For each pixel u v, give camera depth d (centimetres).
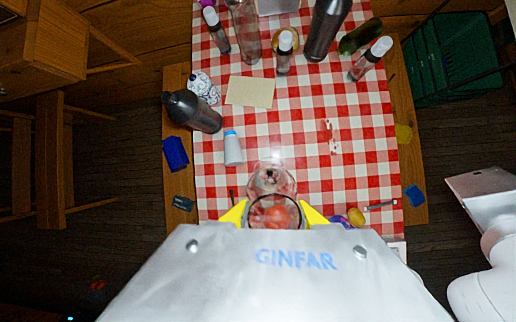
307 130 44.4
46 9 41.8
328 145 43.5
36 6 39.0
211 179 46.9
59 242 140.4
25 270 145.2
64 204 91.9
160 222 127.3
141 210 130.0
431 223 102.9
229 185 46.2
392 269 5.1
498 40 101.6
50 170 90.7
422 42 64.3
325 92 44.2
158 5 53.6
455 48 68.6
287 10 45.7
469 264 98.0
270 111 45.8
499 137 99.2
